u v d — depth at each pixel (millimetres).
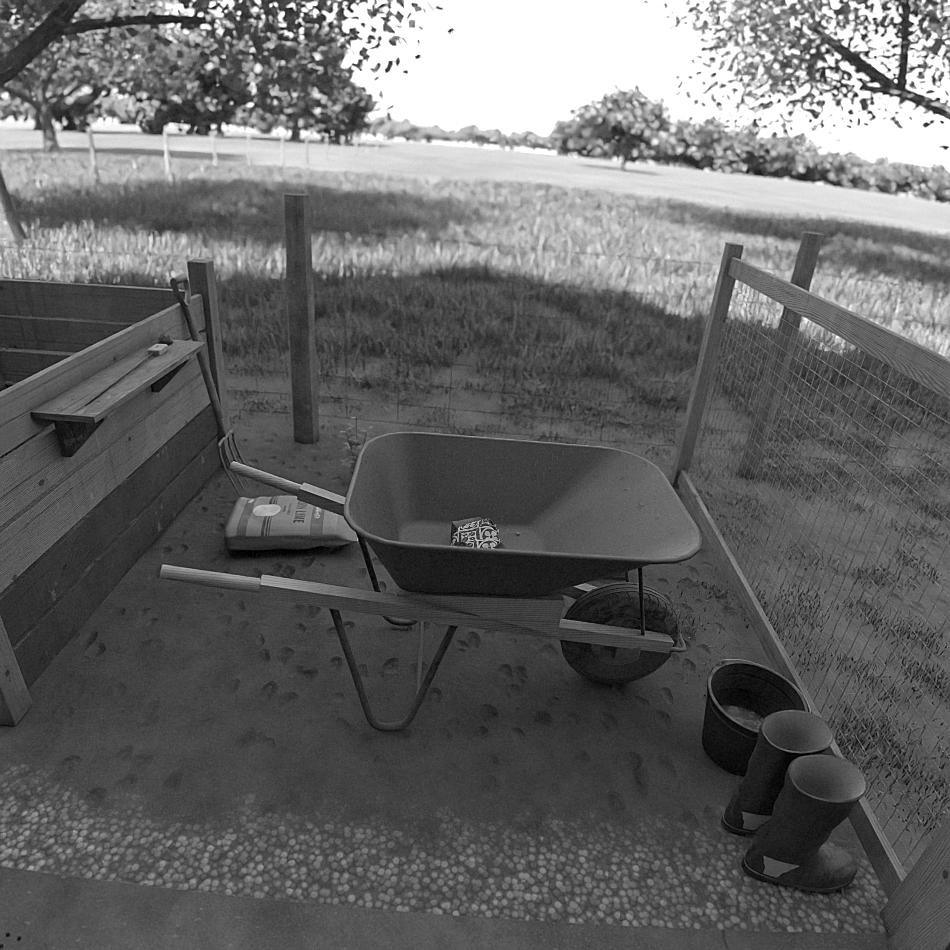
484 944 1399
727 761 1846
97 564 2231
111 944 1323
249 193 14738
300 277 3225
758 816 1631
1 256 7272
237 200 13871
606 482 2083
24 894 1392
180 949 1331
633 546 1784
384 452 2021
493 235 11040
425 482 2073
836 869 1526
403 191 18615
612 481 2077
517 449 2103
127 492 2399
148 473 2549
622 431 4152
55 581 1997
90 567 2197
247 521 2644
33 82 26165
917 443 4414
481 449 2092
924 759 1946
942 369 1505
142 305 2961
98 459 2189
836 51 12897
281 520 2667
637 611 1995
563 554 1532
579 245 10501
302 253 3175
